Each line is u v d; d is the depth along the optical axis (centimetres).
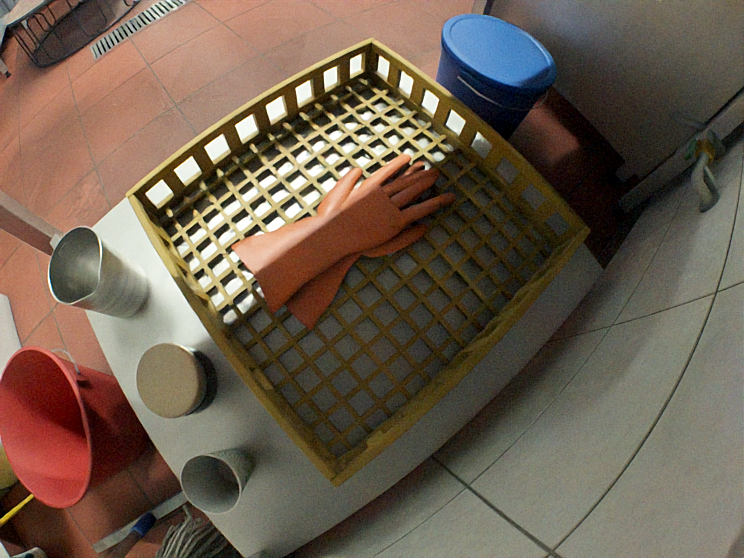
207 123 84.2
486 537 24.3
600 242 77.8
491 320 50.6
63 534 53.2
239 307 51.5
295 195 54.9
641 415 21.7
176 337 50.0
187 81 89.0
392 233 51.3
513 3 66.0
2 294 67.6
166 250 44.1
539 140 85.4
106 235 54.2
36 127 87.0
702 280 26.2
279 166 57.9
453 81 66.9
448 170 58.4
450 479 41.2
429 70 90.8
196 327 50.5
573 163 84.0
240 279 51.2
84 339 68.4
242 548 41.5
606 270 63.1
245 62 90.8
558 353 51.0
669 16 33.7
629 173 73.9
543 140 85.5
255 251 50.5
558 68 70.8
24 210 38.0
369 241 50.8
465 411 48.2
